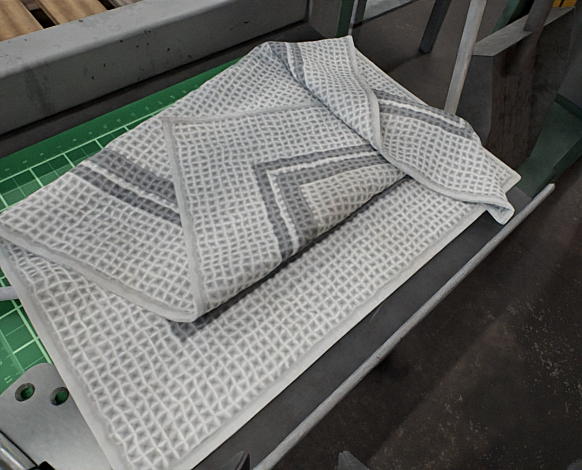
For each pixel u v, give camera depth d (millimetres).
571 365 935
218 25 389
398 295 292
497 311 986
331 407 224
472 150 359
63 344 235
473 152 358
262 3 406
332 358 262
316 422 219
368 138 342
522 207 353
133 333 249
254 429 234
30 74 304
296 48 396
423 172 343
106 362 237
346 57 417
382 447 793
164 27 352
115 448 211
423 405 845
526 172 1247
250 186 314
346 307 279
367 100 354
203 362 246
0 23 1110
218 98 361
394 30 1591
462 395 867
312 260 292
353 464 105
